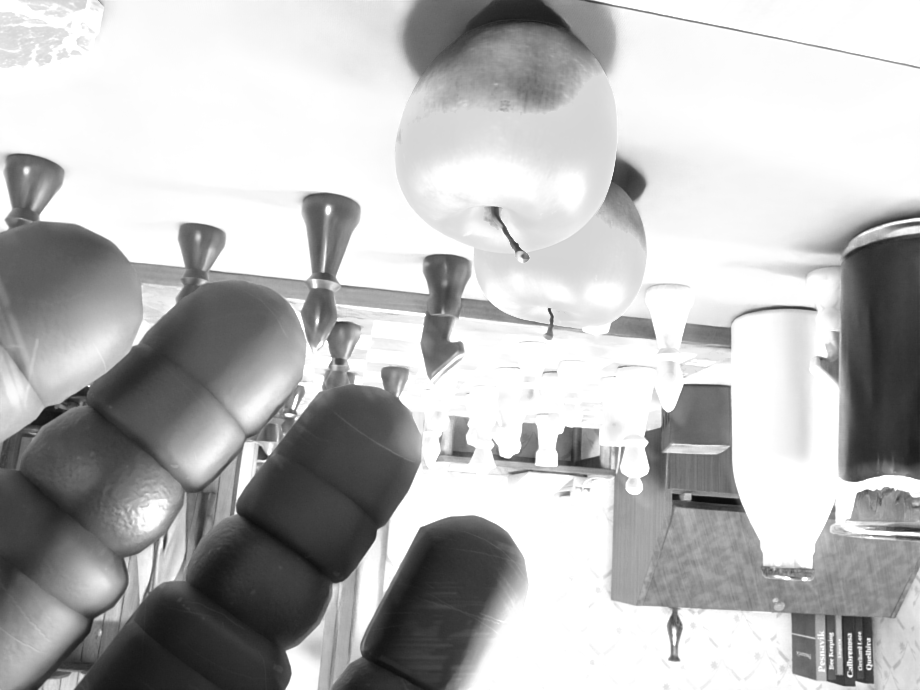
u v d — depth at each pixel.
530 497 2.730
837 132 0.273
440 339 0.416
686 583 2.467
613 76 0.250
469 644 0.079
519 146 0.203
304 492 0.078
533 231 0.230
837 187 0.313
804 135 0.277
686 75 0.247
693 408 0.691
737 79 0.247
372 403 0.083
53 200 0.382
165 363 0.069
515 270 0.293
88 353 0.057
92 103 0.288
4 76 0.256
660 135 0.284
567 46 0.212
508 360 0.593
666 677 2.685
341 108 0.281
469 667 0.078
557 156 0.205
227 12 0.232
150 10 0.233
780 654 2.777
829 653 2.620
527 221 0.225
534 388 0.529
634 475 0.571
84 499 0.064
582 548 2.726
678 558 2.422
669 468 2.369
